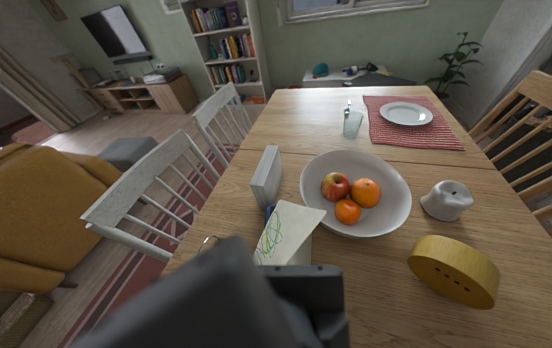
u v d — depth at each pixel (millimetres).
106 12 2228
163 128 2523
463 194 353
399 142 581
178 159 1916
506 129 984
